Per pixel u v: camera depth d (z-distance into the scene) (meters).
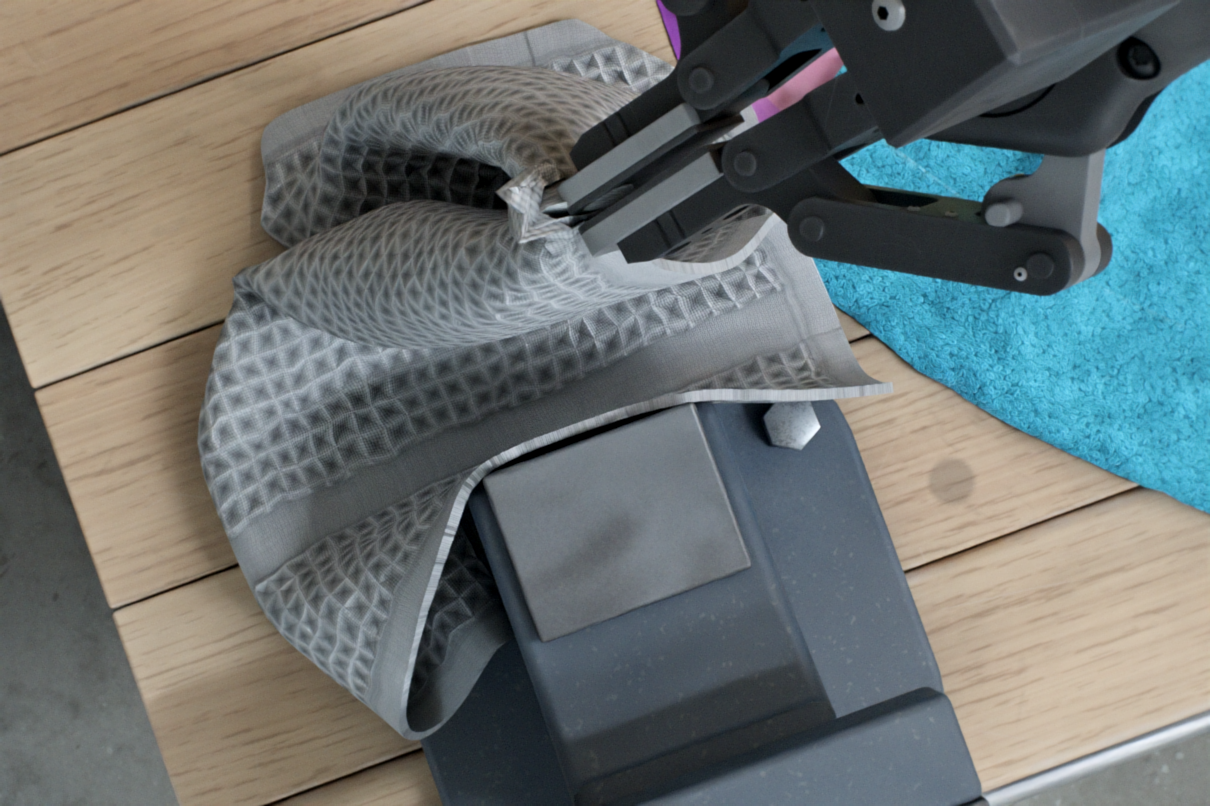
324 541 0.717
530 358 0.735
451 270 0.589
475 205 0.730
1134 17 0.383
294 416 0.729
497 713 0.728
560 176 0.534
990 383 0.739
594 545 0.660
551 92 0.595
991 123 0.474
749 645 0.658
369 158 0.719
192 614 0.745
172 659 0.744
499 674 0.728
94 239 0.749
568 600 0.660
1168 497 0.747
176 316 0.749
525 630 0.665
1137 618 0.746
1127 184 0.742
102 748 1.639
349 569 0.695
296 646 0.713
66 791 1.637
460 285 0.587
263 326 0.725
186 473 0.747
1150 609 0.746
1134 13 0.383
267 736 0.743
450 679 0.716
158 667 0.744
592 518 0.660
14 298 0.749
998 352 0.737
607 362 0.732
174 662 0.744
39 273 0.749
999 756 0.744
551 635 0.659
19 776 1.638
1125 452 0.739
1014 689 0.745
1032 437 0.748
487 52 0.748
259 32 0.752
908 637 0.729
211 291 0.749
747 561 0.660
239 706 0.744
